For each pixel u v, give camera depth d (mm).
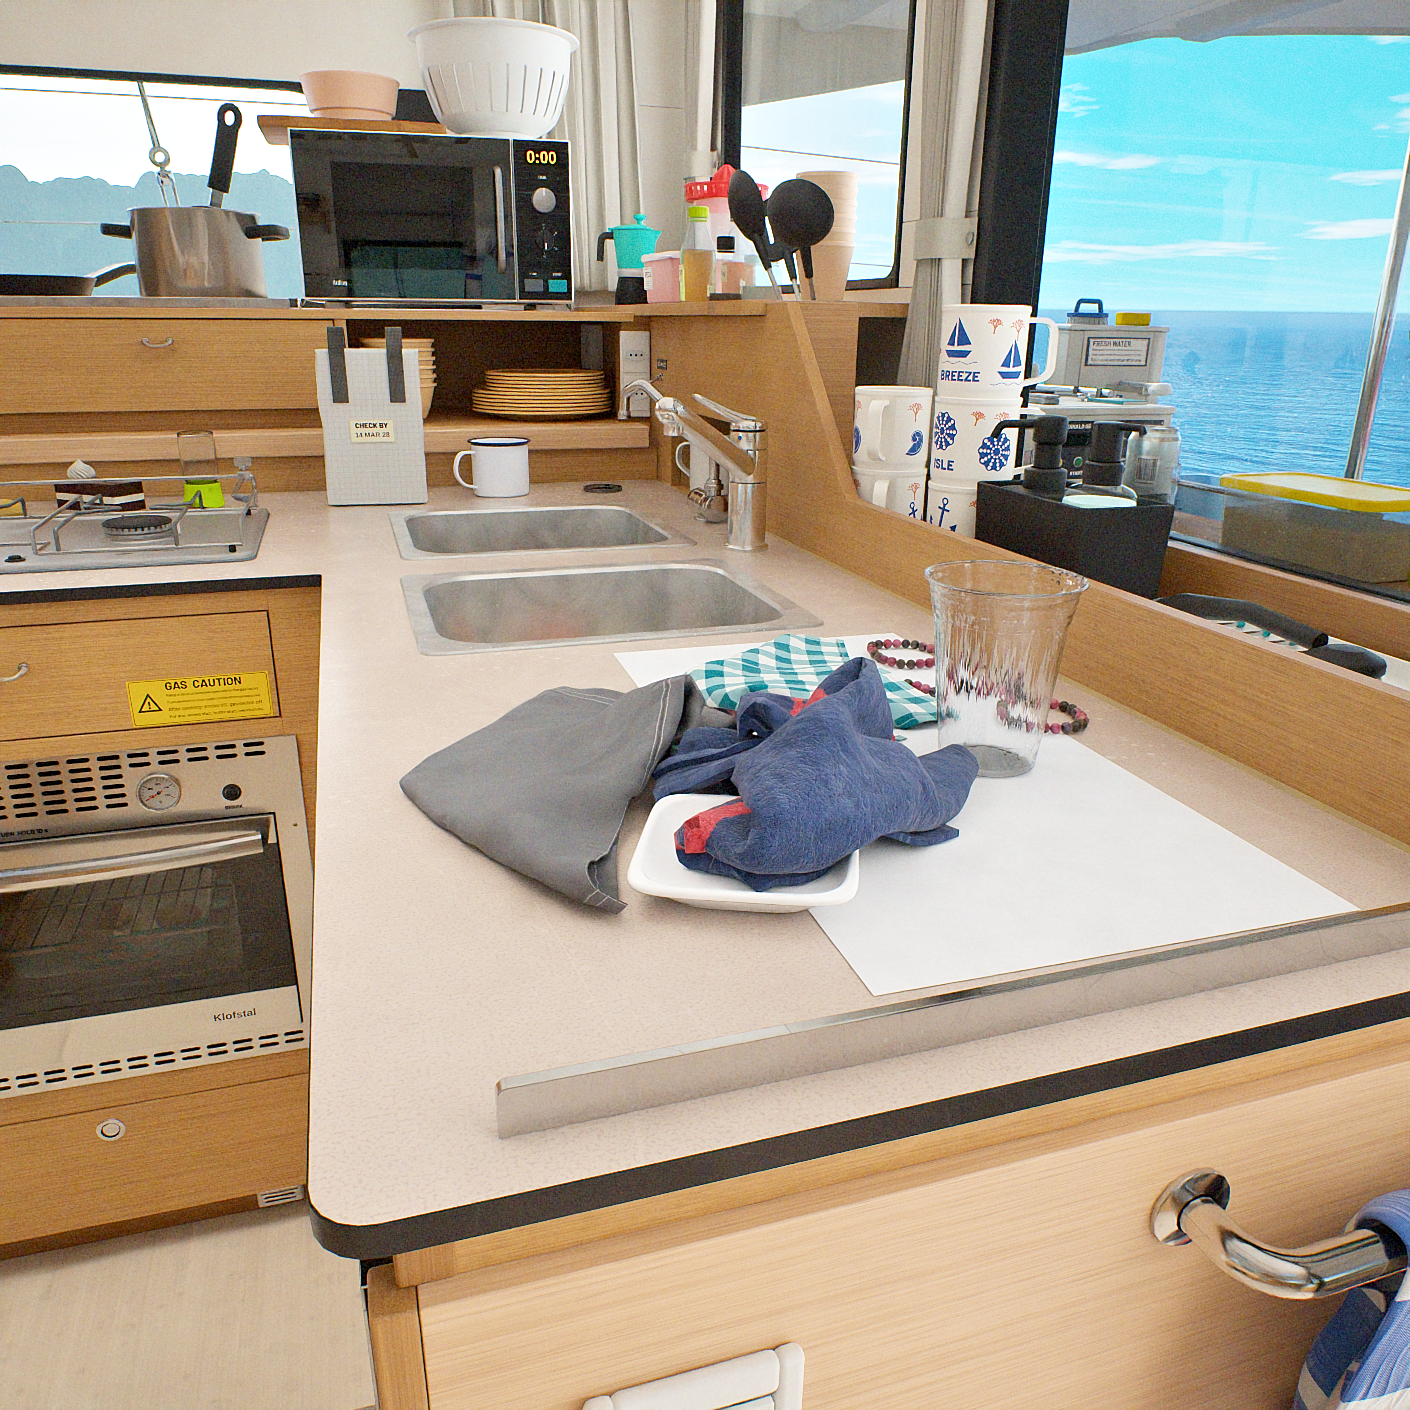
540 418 1928
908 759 565
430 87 1772
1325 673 629
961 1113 400
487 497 1719
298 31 2014
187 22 1957
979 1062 415
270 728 1245
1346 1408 447
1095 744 733
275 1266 1410
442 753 679
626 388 1516
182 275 1724
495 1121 381
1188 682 736
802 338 1306
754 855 496
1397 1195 459
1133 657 786
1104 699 819
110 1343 1297
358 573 1197
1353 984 466
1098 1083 418
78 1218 1368
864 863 566
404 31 2067
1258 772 683
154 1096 1346
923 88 1341
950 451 1103
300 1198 1498
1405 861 576
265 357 1721
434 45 1722
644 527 1534
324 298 1753
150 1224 1458
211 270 1735
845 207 1550
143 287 1753
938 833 588
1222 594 985
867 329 1628
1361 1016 456
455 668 876
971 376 1070
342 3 2021
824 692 613
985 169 1295
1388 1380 447
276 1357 1284
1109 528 944
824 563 1276
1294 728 654
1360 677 619
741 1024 436
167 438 1657
